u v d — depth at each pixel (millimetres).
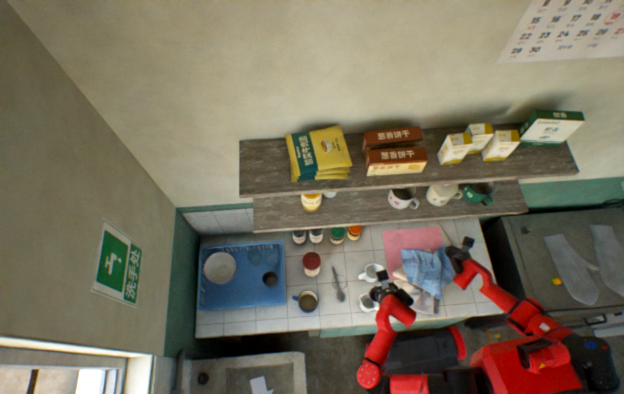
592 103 1164
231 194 1535
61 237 830
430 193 1393
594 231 1864
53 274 795
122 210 1123
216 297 1772
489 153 1123
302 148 1085
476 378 1132
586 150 1433
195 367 1647
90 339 912
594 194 1844
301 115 1105
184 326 1606
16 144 717
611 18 869
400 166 1100
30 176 748
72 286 857
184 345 1589
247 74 940
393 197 1369
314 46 877
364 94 1042
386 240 1911
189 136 1155
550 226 1883
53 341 782
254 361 1669
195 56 876
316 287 1810
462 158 1136
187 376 1578
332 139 1100
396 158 1077
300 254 1881
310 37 852
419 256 1846
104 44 827
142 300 1215
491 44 913
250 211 1687
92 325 925
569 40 920
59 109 856
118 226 1091
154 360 1270
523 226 1883
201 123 1102
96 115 1014
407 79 1001
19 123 729
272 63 914
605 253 1814
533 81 1049
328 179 1132
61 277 821
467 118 1183
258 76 949
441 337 2270
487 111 1158
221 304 1758
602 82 1076
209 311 1761
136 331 1157
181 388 1398
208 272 1762
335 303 1778
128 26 791
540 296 1735
